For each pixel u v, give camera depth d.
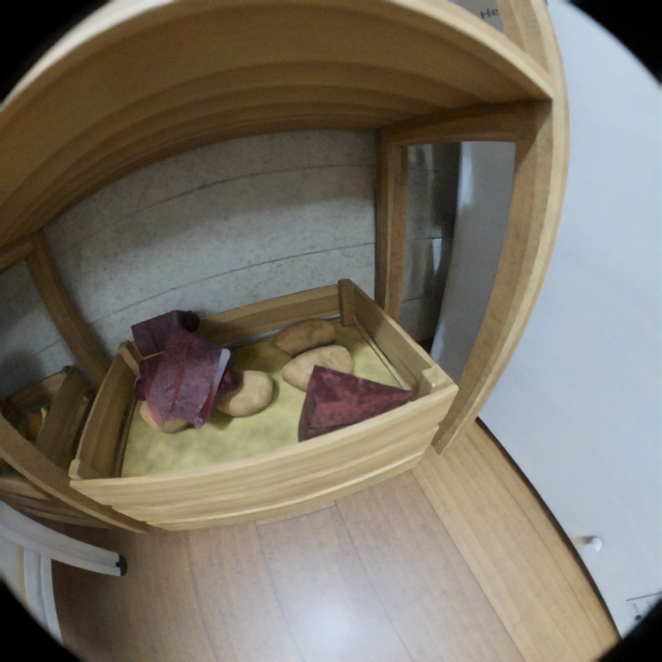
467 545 0.228
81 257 0.206
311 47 0.053
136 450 0.232
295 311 0.404
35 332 0.198
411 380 0.286
